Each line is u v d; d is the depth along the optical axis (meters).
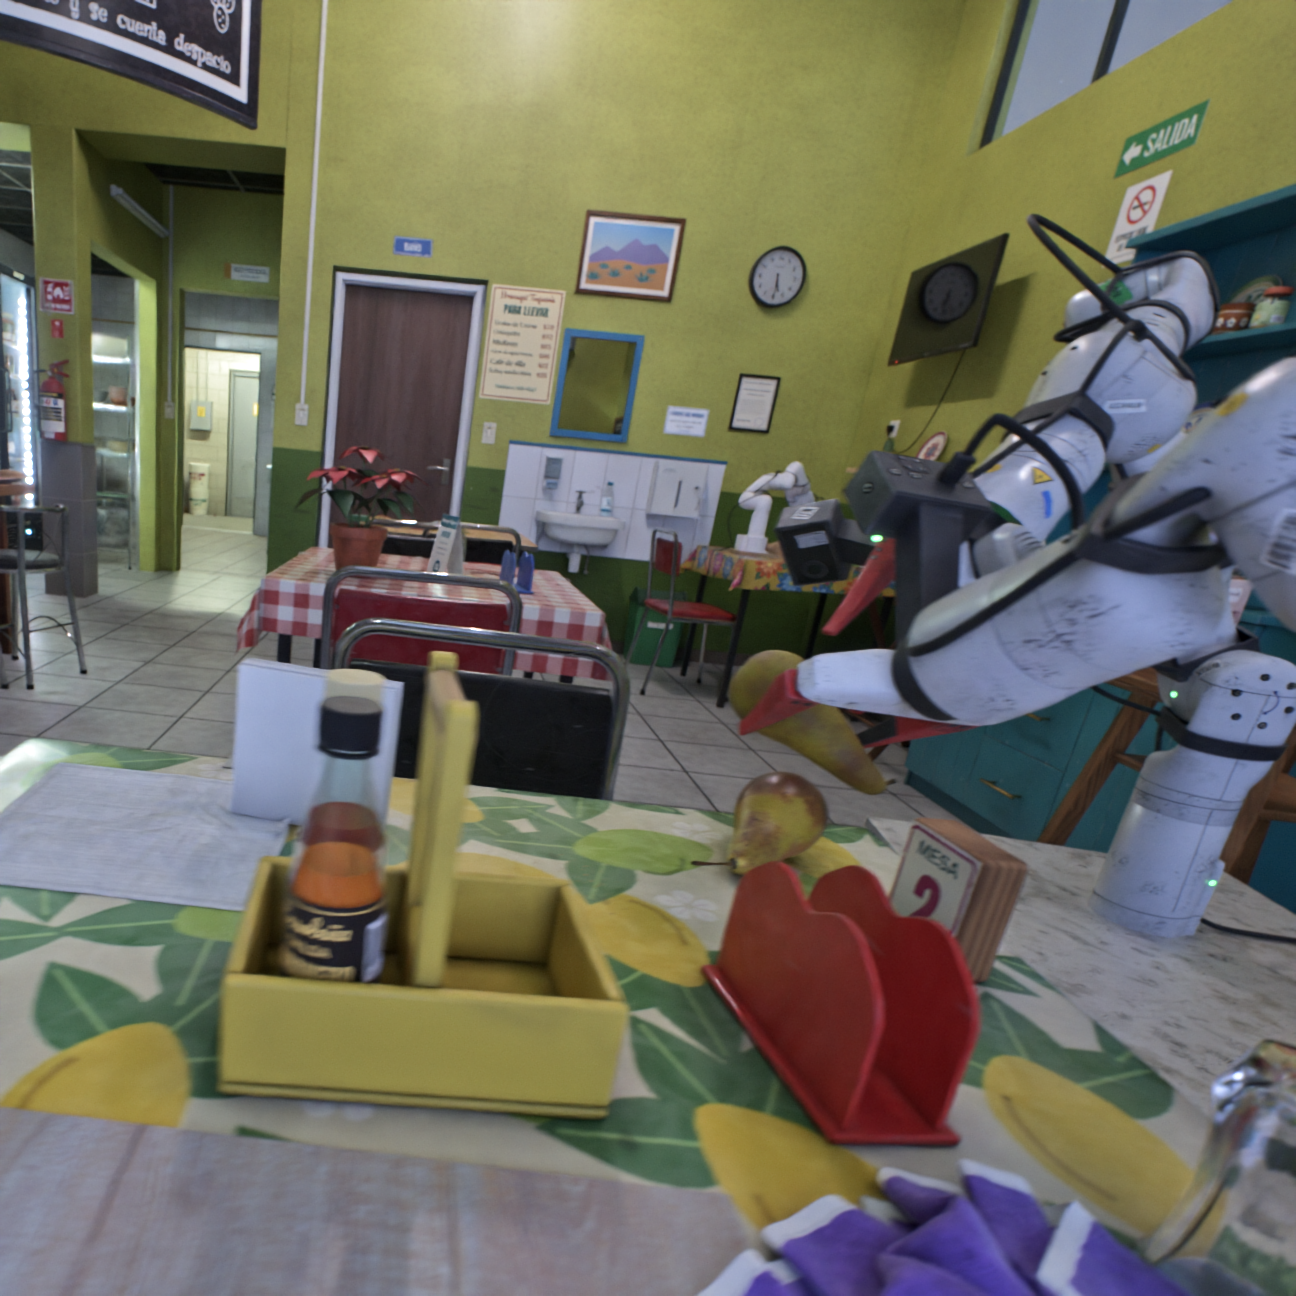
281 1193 0.330
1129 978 0.880
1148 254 2.763
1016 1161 0.389
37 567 3.431
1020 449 0.634
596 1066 0.377
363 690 0.396
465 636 1.076
